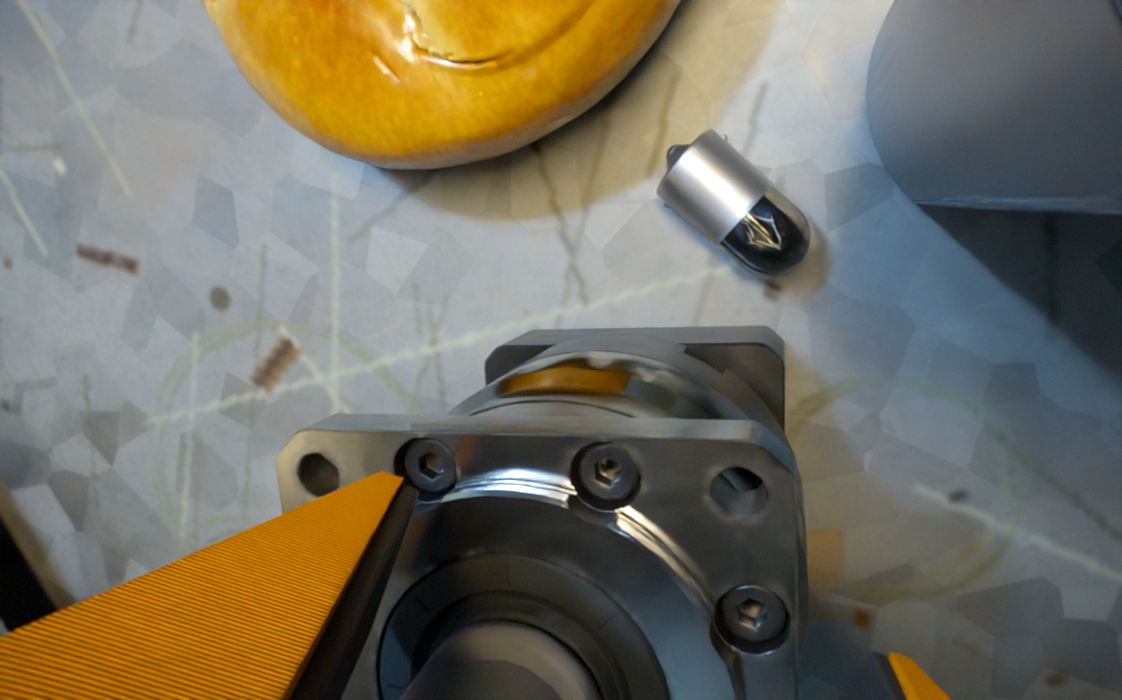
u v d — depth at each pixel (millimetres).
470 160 150
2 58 198
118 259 202
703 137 143
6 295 215
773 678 83
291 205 186
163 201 195
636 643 83
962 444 156
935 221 149
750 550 81
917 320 153
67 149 199
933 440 157
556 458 85
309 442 93
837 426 162
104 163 197
